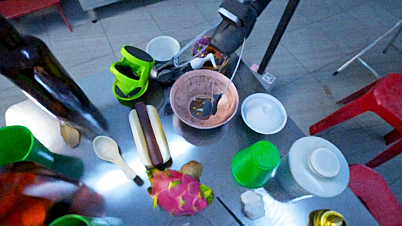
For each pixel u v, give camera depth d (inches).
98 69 58.94
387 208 27.63
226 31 17.05
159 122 18.23
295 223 16.03
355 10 76.40
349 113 41.62
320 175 14.31
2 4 56.62
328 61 63.52
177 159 18.14
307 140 15.68
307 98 56.65
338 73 59.81
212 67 22.07
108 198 16.44
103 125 19.43
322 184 14.09
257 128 17.94
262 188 17.22
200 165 17.69
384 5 78.72
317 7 76.34
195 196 14.01
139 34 66.23
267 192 17.08
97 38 64.77
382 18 74.81
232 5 14.40
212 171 17.75
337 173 13.80
